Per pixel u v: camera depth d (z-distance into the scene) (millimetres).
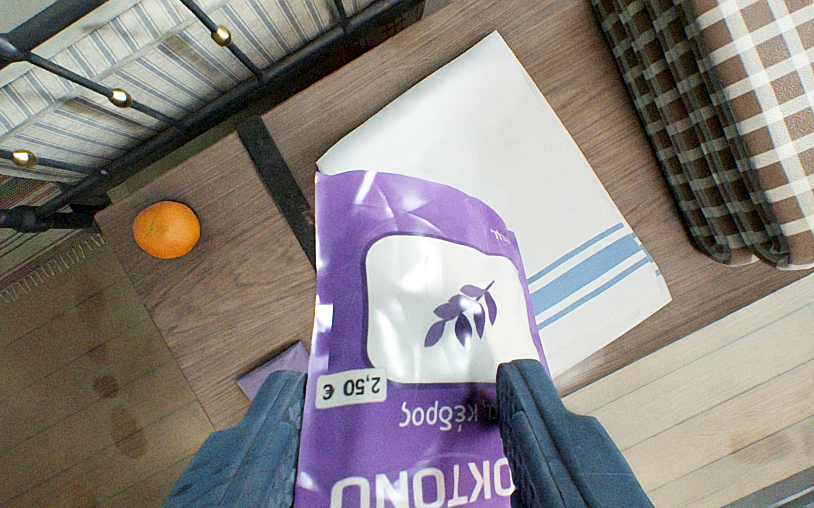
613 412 963
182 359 432
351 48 931
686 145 343
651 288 392
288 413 85
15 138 434
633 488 58
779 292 926
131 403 1032
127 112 484
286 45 526
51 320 1032
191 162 419
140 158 521
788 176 281
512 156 393
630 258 393
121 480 1046
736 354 939
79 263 1020
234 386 430
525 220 396
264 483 66
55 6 286
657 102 353
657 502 969
